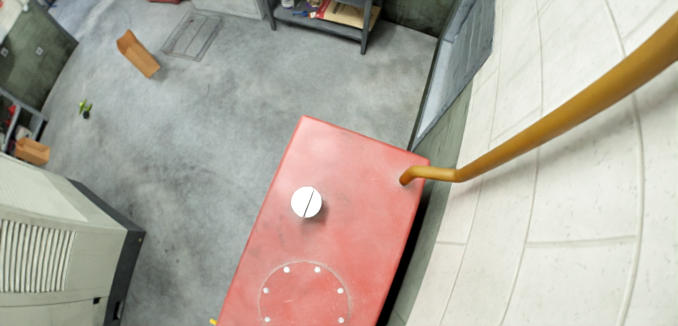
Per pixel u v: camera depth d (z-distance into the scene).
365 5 1.732
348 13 2.081
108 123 2.107
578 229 0.237
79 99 2.194
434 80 1.859
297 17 2.219
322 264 0.732
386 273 0.727
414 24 2.322
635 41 0.176
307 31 2.365
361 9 2.101
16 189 0.815
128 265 1.677
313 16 2.222
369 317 0.692
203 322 1.676
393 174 0.805
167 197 1.929
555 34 0.383
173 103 2.157
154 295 1.709
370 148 0.826
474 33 1.328
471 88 0.867
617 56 0.214
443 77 1.868
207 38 2.356
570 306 0.200
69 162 1.990
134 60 1.969
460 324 0.408
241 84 2.204
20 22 1.299
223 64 2.264
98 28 2.500
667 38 0.091
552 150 0.338
